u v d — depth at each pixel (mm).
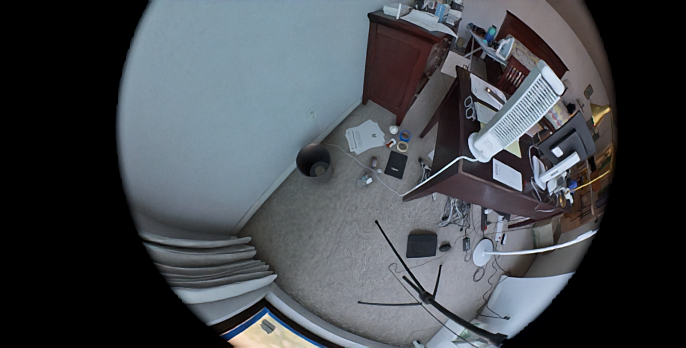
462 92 610
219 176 477
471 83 671
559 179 310
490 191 483
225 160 491
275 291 473
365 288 639
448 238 856
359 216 940
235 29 293
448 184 547
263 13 343
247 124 544
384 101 1299
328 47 734
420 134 1345
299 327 284
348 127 1342
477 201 605
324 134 1221
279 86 610
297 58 609
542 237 536
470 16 2388
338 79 990
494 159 421
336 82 990
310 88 806
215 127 394
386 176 1123
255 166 698
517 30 1699
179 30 112
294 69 632
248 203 745
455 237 857
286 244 754
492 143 356
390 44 895
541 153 425
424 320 434
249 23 324
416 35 728
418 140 1332
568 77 1127
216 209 487
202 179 380
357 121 1387
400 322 445
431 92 1741
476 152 417
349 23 741
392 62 987
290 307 395
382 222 927
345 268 719
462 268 693
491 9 1911
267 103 597
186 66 195
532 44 1590
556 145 267
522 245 681
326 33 659
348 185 1059
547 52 1354
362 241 842
